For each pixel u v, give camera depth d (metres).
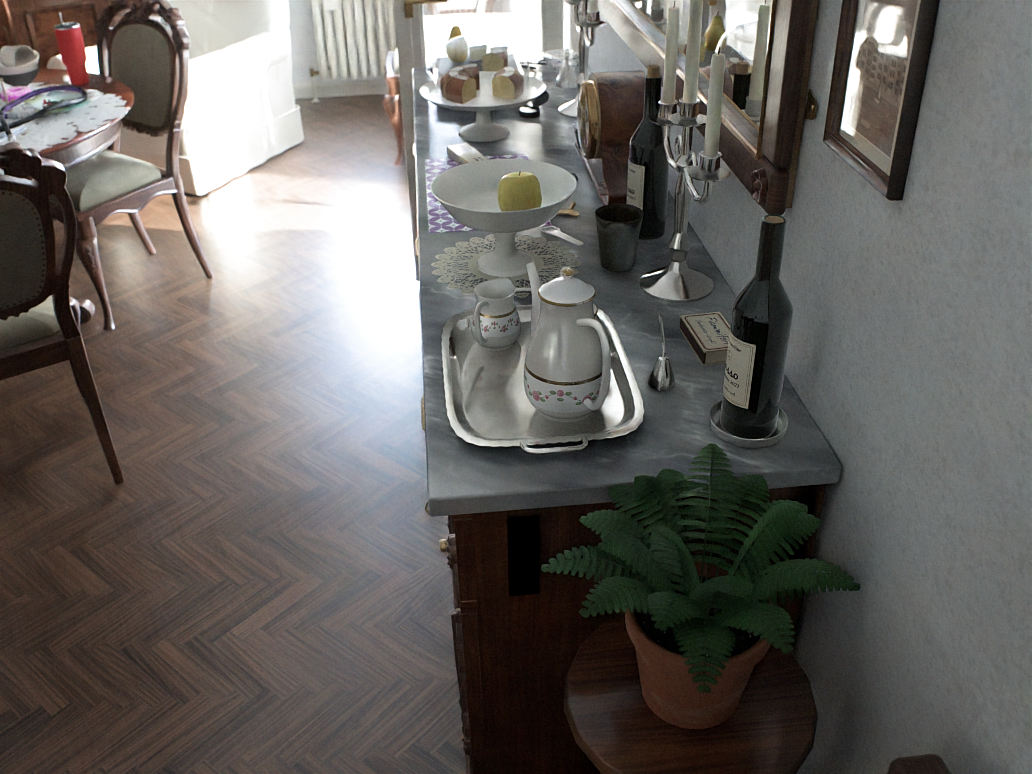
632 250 1.678
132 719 2.027
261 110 4.817
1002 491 0.873
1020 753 0.865
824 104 1.208
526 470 1.230
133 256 4.002
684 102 1.470
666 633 1.084
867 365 1.142
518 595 1.313
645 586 1.035
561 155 2.212
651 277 1.642
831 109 1.154
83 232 3.255
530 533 1.255
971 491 0.927
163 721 2.022
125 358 3.299
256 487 2.688
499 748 1.485
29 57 3.356
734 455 1.247
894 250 1.052
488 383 1.397
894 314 1.063
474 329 1.462
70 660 2.166
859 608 1.211
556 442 1.251
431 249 1.796
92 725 2.014
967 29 0.871
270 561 2.435
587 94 1.925
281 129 4.988
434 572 2.391
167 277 3.825
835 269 1.215
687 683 1.061
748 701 1.156
